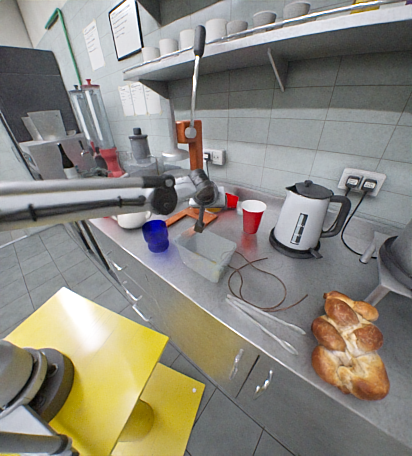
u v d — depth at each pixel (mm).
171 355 1066
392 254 374
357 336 296
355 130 509
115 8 797
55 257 1848
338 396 270
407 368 291
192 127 516
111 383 349
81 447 265
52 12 1145
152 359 391
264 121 667
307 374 301
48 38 1352
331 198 489
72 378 348
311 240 526
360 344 287
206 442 737
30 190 157
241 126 734
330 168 604
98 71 1144
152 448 712
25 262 1782
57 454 198
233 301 440
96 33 977
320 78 500
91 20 950
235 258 569
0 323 1208
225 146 830
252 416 811
